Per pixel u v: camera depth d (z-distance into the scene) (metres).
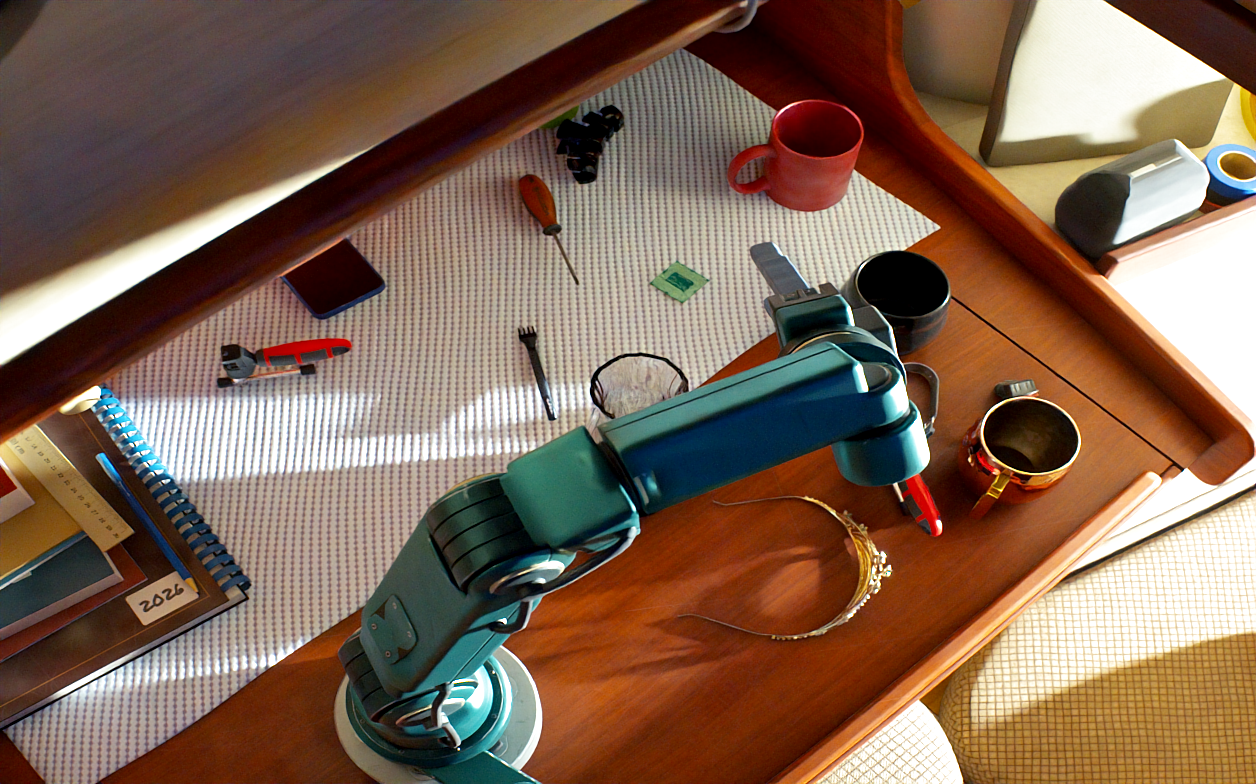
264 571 1.097
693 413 0.662
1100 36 1.170
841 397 0.673
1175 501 1.503
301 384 1.190
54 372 0.440
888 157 1.345
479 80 0.592
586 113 1.361
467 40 0.547
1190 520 1.622
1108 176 1.180
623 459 0.649
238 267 0.465
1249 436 1.143
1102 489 1.158
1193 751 1.373
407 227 1.282
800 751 1.033
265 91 0.475
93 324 0.447
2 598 1.025
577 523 0.651
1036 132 1.265
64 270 0.491
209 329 1.217
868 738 1.041
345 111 0.533
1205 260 1.300
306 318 1.226
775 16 1.386
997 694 1.409
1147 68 1.214
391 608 0.762
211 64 0.435
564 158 1.330
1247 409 1.460
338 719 0.991
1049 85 1.214
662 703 1.052
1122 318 1.200
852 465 0.703
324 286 1.234
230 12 0.414
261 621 1.074
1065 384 1.213
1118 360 1.228
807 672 1.068
